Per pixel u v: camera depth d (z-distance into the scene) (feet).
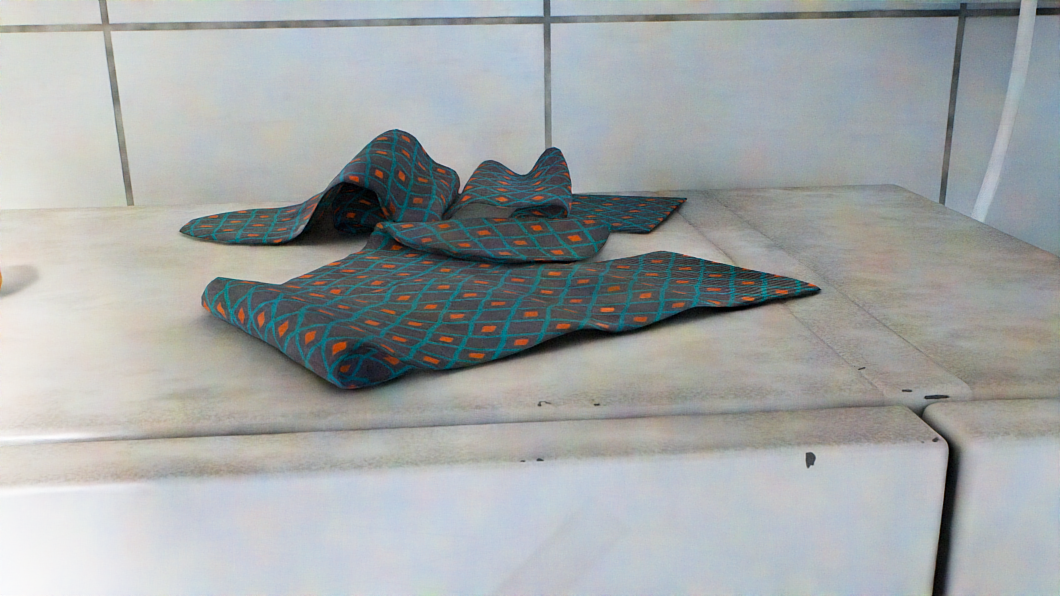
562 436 0.992
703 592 1.003
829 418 1.023
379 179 1.631
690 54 2.111
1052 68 2.180
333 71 2.065
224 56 2.039
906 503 0.990
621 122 2.142
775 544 0.993
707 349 1.182
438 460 0.948
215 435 1.018
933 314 1.287
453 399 1.057
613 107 2.131
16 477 0.926
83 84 2.034
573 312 1.246
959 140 2.212
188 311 1.332
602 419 1.027
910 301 1.336
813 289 1.367
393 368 1.101
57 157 2.073
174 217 1.822
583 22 2.074
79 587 0.947
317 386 1.093
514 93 2.106
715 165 2.186
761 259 1.527
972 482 0.991
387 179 1.647
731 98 2.145
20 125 2.048
